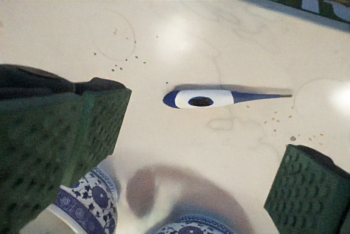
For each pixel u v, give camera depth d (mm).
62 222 476
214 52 270
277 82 264
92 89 72
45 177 54
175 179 382
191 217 399
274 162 311
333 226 68
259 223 368
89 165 82
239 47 260
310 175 78
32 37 341
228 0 242
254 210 359
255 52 257
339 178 68
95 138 77
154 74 307
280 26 239
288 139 291
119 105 91
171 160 366
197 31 266
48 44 338
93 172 408
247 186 343
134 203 443
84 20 303
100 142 82
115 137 99
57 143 54
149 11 272
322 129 272
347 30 228
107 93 76
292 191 85
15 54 366
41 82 59
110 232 381
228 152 326
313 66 246
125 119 357
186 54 282
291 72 255
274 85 266
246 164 326
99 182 393
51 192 59
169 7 263
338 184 67
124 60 312
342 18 295
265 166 318
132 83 324
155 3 266
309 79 253
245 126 301
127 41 298
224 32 257
